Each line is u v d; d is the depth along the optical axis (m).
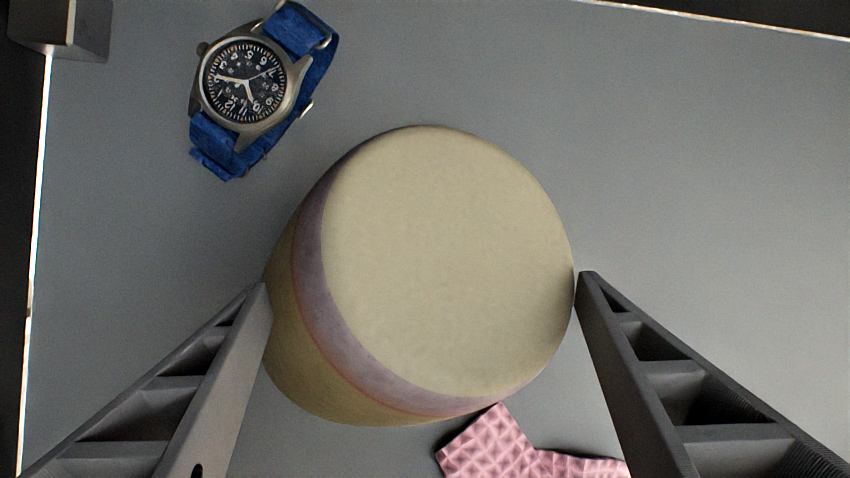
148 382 0.095
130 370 0.229
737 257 0.240
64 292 0.225
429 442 0.237
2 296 0.209
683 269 0.239
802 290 0.242
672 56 0.233
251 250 0.228
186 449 0.082
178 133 0.224
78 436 0.084
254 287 0.122
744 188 0.238
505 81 0.230
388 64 0.227
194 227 0.227
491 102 0.230
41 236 0.223
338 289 0.099
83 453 0.081
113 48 0.221
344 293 0.099
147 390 0.094
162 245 0.226
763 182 0.239
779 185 0.239
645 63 0.233
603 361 0.106
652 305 0.239
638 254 0.237
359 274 0.101
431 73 0.228
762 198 0.239
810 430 0.247
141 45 0.221
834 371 0.246
